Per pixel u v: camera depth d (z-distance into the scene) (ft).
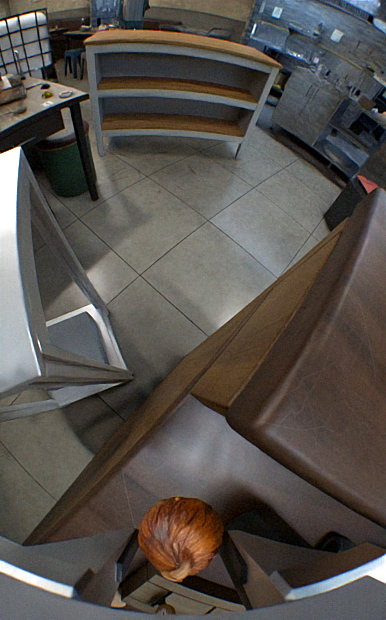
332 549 0.418
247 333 0.508
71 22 5.482
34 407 1.949
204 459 0.514
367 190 3.889
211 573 0.390
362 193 4.006
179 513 0.193
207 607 0.292
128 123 4.073
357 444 0.174
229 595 0.336
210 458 0.518
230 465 0.521
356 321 0.219
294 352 0.209
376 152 4.904
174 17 4.611
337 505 0.523
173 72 3.396
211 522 0.192
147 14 4.705
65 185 3.699
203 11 4.042
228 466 0.519
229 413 0.232
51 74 5.421
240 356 0.394
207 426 0.545
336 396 0.185
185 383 0.751
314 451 0.165
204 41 2.595
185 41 2.321
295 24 5.325
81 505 0.410
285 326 0.312
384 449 0.178
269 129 6.822
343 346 0.204
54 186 3.739
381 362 0.211
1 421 1.297
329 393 0.185
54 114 1.931
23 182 0.801
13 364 0.518
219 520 0.202
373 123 10.356
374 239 0.281
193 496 0.474
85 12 4.898
